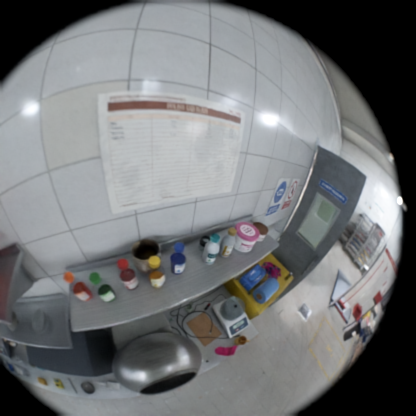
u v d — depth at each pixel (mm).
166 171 346
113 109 201
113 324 284
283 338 1108
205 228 571
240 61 186
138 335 502
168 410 469
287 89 280
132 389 223
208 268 454
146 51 129
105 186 301
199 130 309
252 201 619
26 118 101
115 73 148
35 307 330
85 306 304
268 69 207
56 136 175
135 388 223
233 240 448
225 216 585
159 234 475
